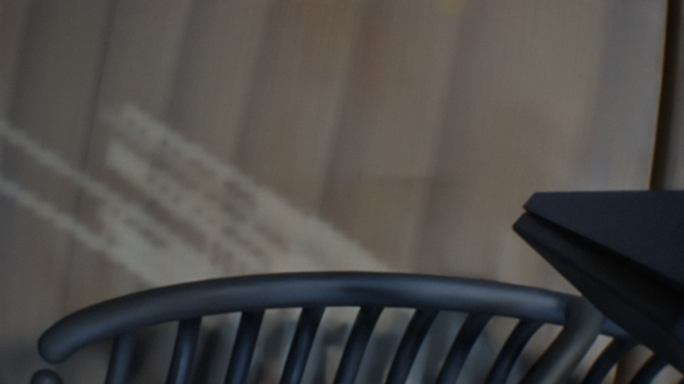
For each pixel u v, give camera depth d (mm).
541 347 105
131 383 102
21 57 101
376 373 104
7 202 101
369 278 82
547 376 71
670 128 107
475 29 104
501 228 104
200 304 79
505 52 104
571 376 105
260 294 80
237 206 102
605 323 84
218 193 102
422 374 104
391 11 103
